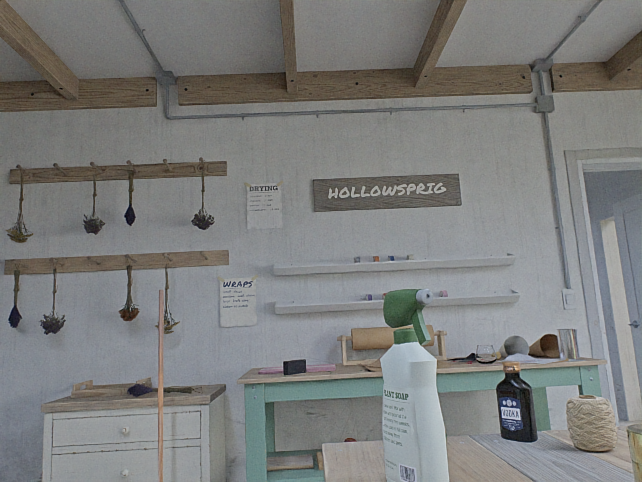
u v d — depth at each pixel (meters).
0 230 2.904
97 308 2.842
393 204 2.969
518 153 3.065
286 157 3.023
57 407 2.317
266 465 2.182
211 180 2.987
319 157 3.028
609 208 5.149
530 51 2.980
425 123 3.083
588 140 3.091
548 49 2.967
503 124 3.095
